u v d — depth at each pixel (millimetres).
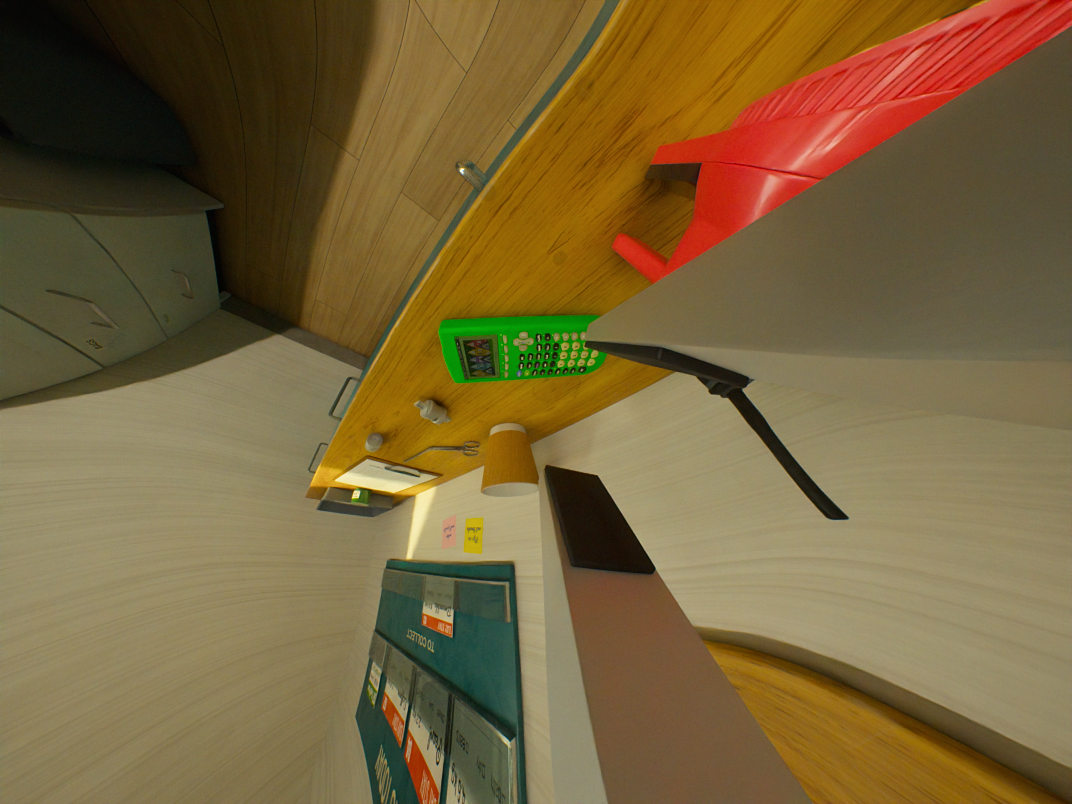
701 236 90
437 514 650
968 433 141
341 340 1325
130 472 591
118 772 469
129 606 516
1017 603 124
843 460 164
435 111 616
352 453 484
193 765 496
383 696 448
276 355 1063
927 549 135
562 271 195
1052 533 125
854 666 137
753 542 185
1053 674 119
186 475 650
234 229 795
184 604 548
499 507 477
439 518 633
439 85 568
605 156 132
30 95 456
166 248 624
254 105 561
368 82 548
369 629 657
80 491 546
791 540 168
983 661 124
